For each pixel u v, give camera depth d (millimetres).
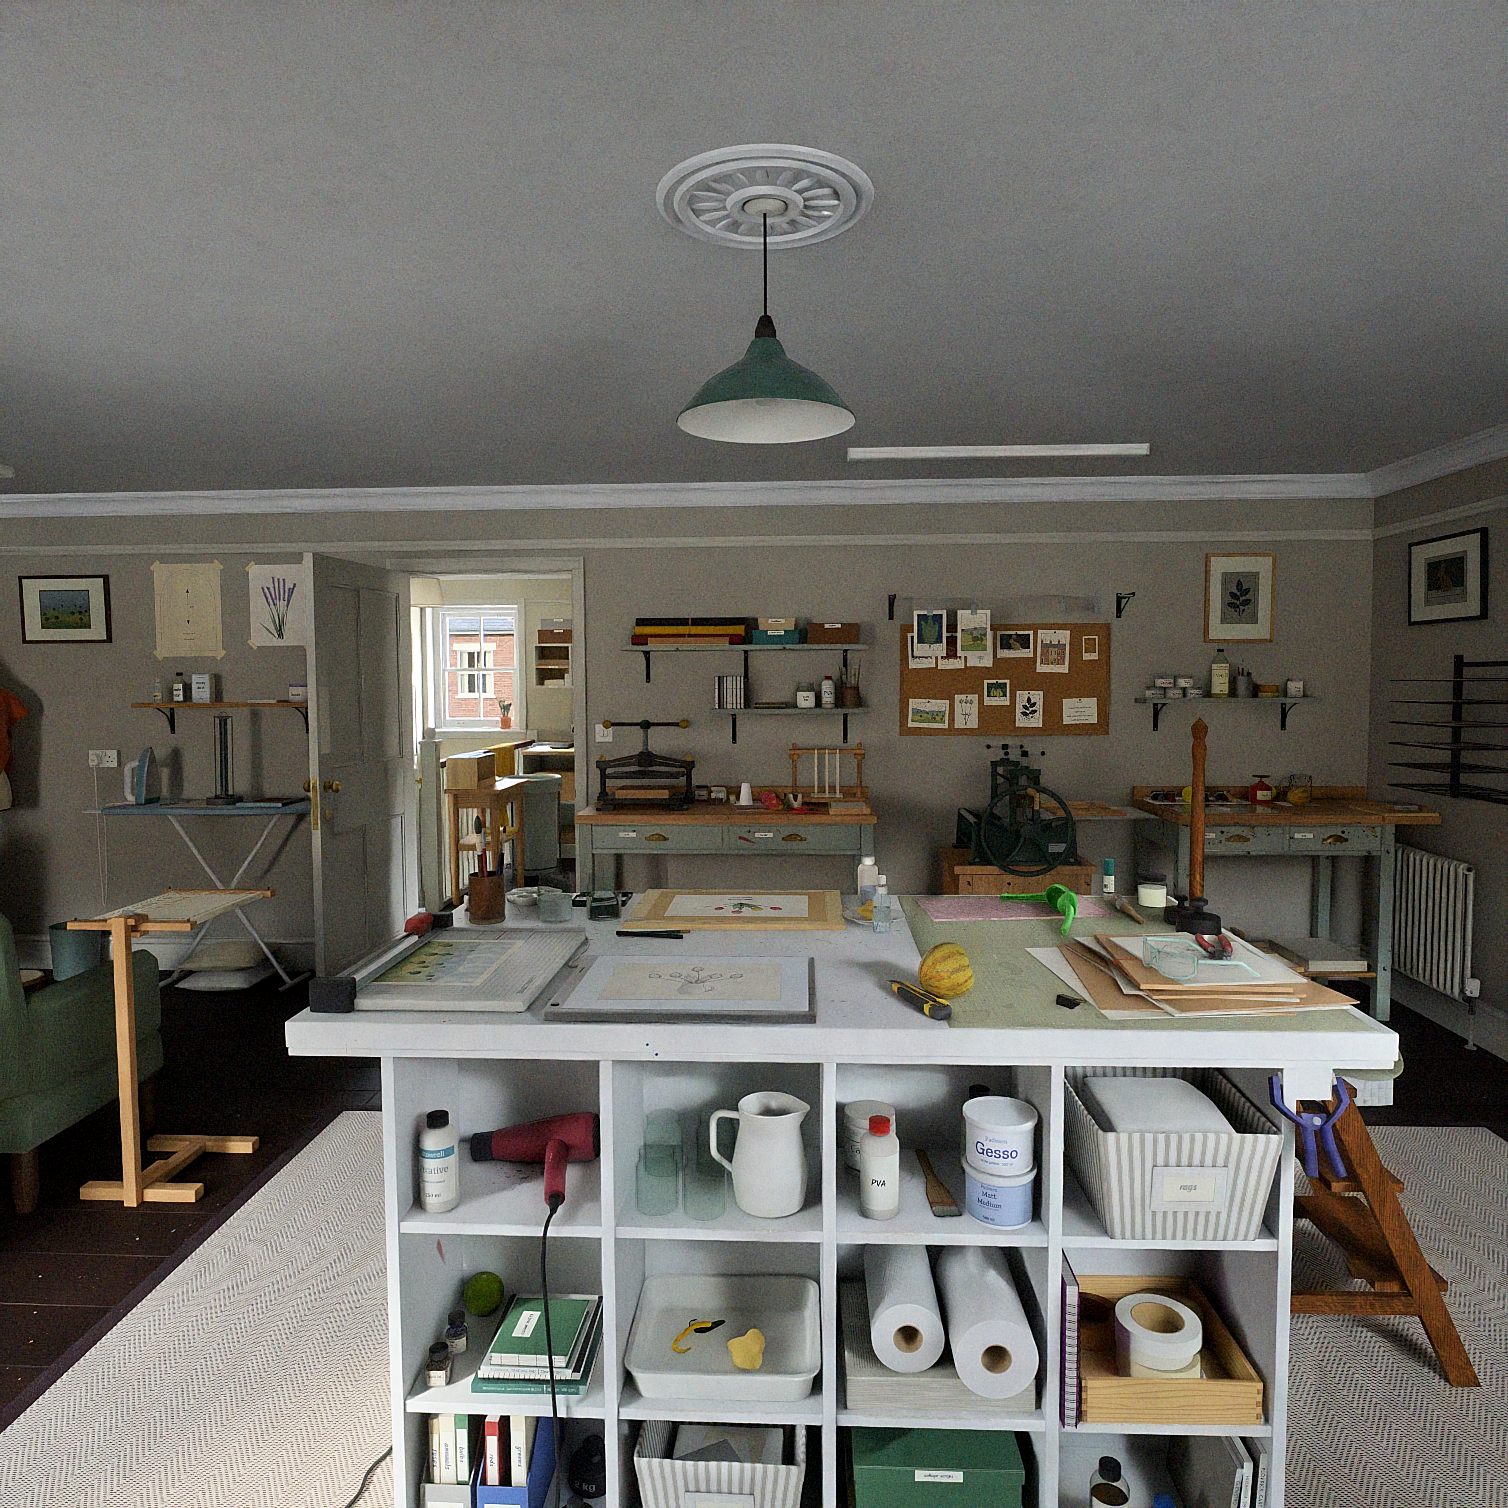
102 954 5195
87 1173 3040
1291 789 4557
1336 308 2567
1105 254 2234
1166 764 4898
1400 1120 3341
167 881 5176
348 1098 3584
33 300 2458
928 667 4916
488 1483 1680
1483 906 4018
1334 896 4893
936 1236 1587
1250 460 4394
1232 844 4311
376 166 1831
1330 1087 1541
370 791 4654
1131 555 4852
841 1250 1893
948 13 1416
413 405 3439
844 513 4907
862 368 3057
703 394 1891
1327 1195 2451
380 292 2430
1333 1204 2408
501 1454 1692
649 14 1415
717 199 1938
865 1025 1584
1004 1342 1563
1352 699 4838
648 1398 1651
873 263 2279
